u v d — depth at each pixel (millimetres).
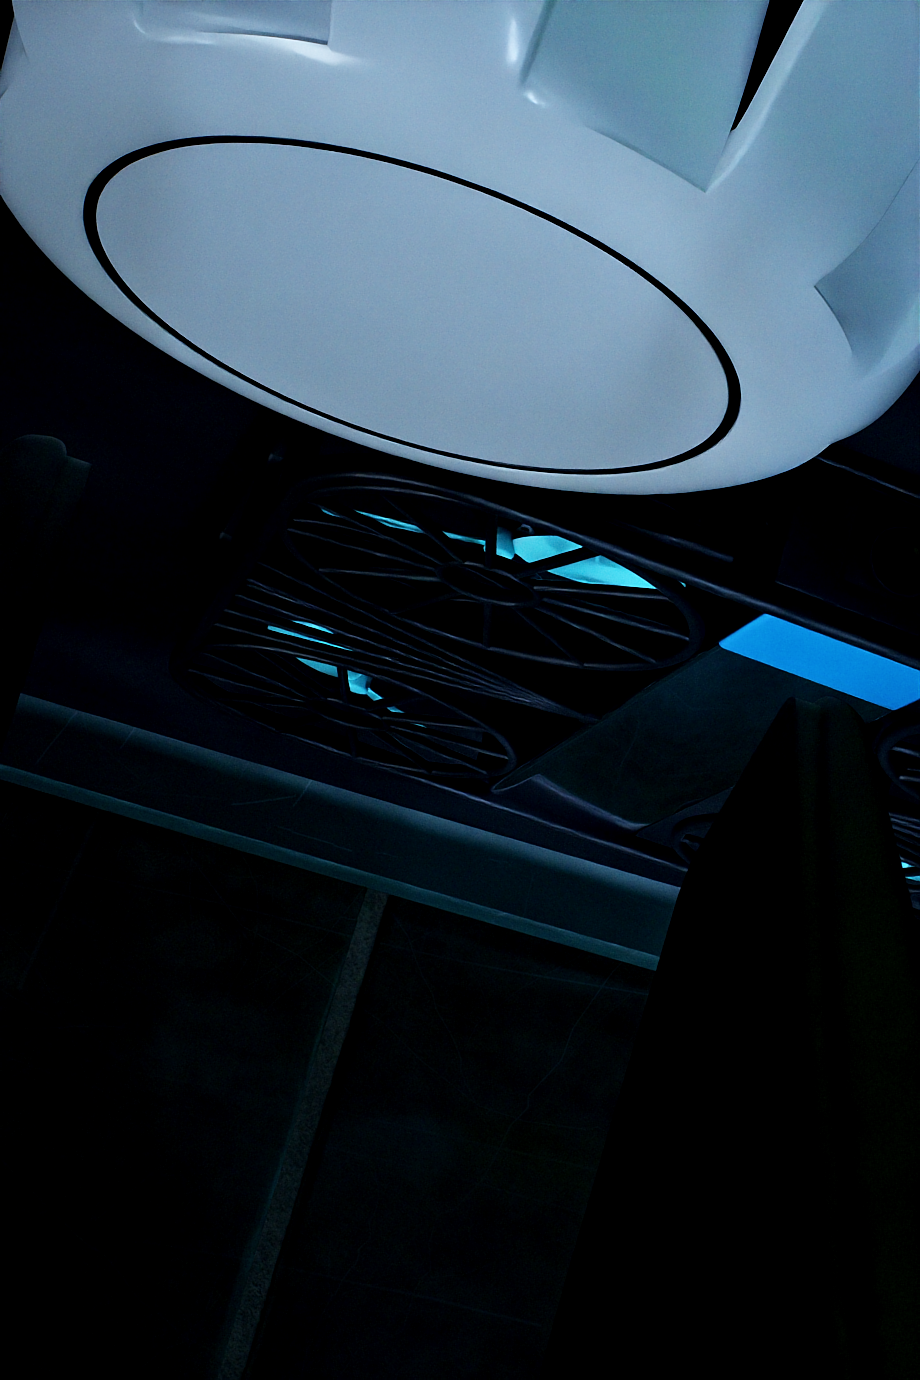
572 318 139
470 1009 516
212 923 511
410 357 150
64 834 510
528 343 144
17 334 303
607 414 150
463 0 119
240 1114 501
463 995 516
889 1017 82
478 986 517
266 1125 501
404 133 124
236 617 396
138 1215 491
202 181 134
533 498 258
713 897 96
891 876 88
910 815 330
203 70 124
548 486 165
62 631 432
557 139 123
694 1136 88
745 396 143
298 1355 488
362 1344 491
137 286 150
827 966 83
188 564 376
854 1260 74
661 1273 87
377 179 129
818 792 90
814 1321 73
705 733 321
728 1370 78
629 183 125
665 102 124
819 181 128
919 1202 77
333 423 163
